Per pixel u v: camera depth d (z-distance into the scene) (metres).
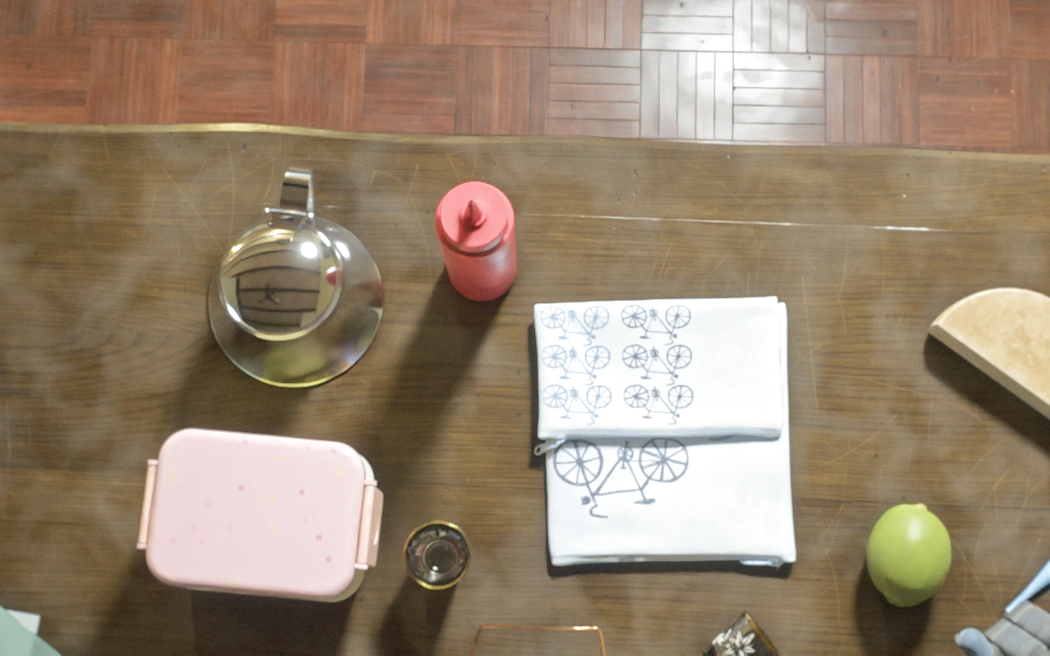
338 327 1.232
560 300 1.274
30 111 2.095
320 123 2.089
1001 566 1.237
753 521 1.232
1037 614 1.090
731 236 1.282
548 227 1.284
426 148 1.295
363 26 2.111
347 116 2.090
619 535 1.232
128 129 1.301
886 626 1.230
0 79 2.102
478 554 1.241
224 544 1.122
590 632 1.231
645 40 2.105
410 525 1.245
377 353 1.268
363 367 1.266
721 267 1.277
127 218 1.287
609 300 1.274
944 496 1.246
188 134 1.299
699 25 2.108
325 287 1.185
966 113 2.085
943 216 1.283
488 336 1.269
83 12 2.117
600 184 1.289
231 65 2.103
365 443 1.256
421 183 1.291
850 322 1.269
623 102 2.091
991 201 1.285
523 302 1.274
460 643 1.230
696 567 1.238
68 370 1.267
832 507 1.245
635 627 1.231
